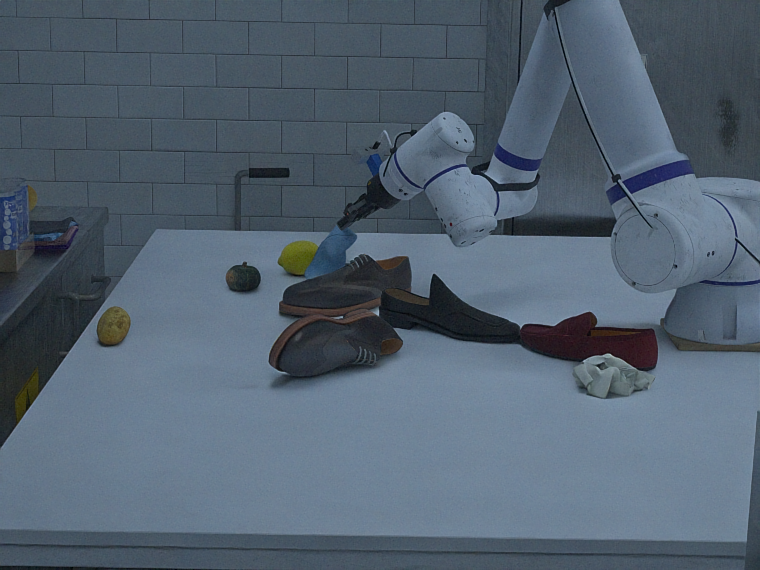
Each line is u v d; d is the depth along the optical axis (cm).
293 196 468.4
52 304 311.4
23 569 288.9
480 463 217.9
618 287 324.9
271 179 467.1
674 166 263.7
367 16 455.4
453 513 199.4
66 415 235.3
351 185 467.7
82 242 336.7
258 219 470.0
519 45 378.1
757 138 384.1
